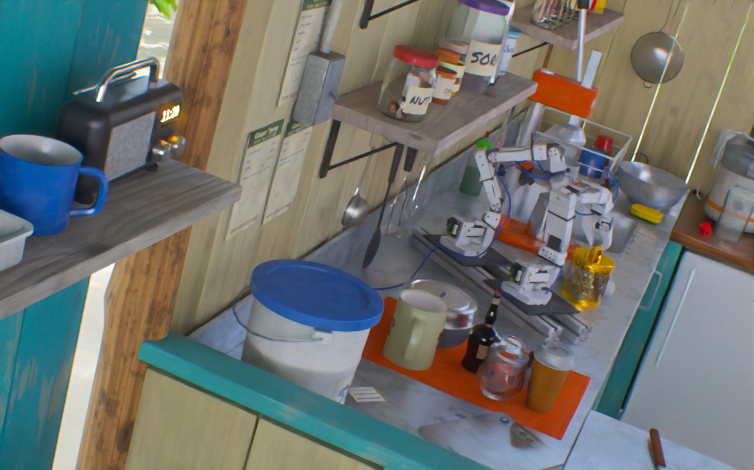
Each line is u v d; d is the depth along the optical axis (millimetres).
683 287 3692
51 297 1625
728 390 3721
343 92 2295
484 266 2846
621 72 4183
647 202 3720
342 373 1918
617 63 4180
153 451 1871
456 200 3322
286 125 2055
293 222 2300
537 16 3452
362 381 2172
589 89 2988
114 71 1355
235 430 1810
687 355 3739
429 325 2234
